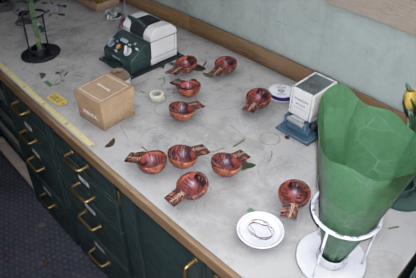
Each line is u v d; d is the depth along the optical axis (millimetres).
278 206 1088
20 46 1749
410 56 1199
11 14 2020
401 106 1292
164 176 1166
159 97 1425
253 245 976
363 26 1268
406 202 1091
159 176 1165
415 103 982
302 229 1031
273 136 1305
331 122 808
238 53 1696
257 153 1244
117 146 1258
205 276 1109
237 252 978
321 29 1383
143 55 1558
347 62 1367
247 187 1139
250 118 1373
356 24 1282
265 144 1275
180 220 1049
